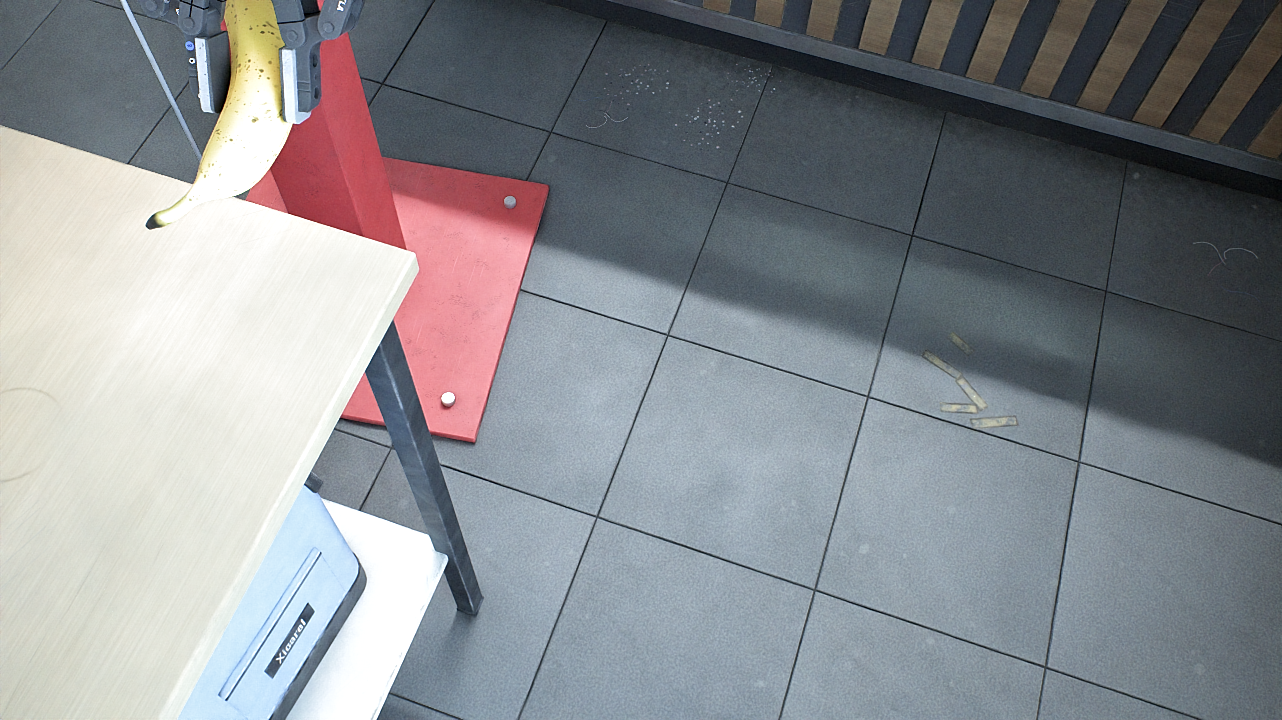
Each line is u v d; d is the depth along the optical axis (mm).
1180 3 1500
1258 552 1482
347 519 1240
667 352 1610
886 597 1438
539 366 1593
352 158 1362
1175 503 1514
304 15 547
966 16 1632
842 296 1666
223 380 724
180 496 684
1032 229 1737
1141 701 1381
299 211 1435
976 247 1717
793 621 1419
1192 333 1650
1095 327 1651
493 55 1888
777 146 1806
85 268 764
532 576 1439
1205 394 1599
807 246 1709
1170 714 1374
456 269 1656
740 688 1376
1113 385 1602
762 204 1747
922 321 1648
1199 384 1607
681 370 1596
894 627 1419
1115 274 1699
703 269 1683
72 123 1790
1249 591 1455
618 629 1408
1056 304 1669
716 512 1490
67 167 806
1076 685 1388
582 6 1927
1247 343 1644
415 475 1036
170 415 711
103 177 803
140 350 733
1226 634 1426
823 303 1658
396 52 1885
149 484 687
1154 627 1428
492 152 1784
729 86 1867
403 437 963
